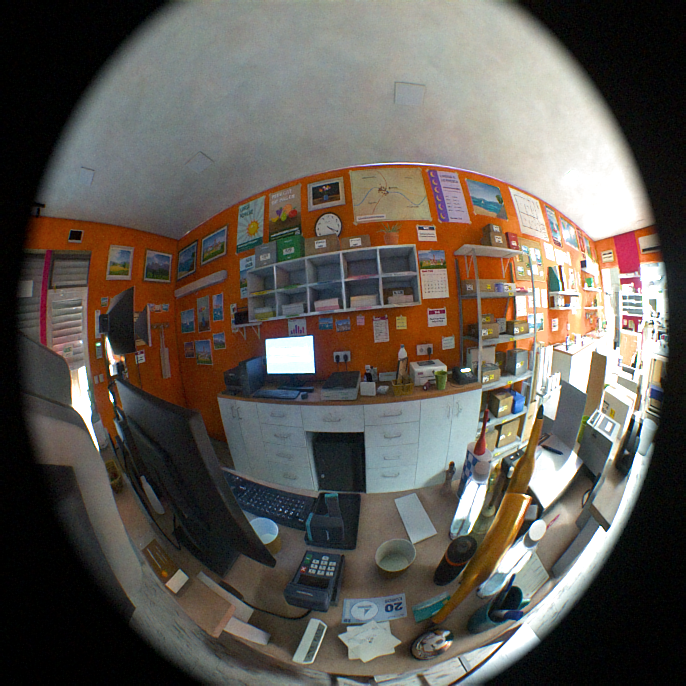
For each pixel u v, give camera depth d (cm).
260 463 169.2
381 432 146.9
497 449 145.8
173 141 68.8
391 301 164.3
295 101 92.2
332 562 27.1
